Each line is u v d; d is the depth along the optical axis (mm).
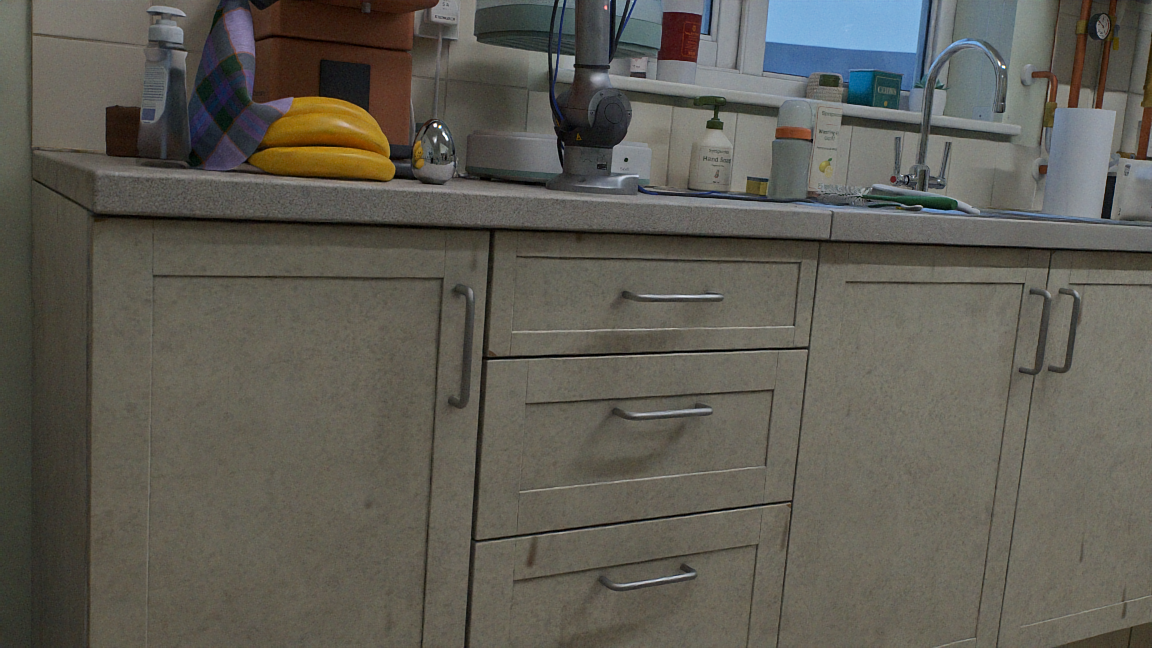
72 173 1129
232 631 1164
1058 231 1728
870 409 1611
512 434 1298
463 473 1272
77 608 1141
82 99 1523
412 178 1498
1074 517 1918
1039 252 1745
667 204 1336
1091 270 1821
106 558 1082
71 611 1186
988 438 1761
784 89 2384
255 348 1127
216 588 1147
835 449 1587
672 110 2031
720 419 1462
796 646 1609
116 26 1530
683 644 1495
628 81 1945
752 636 1555
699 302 1412
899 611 1719
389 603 1254
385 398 1210
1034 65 2513
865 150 2294
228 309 1106
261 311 1124
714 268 1415
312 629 1211
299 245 1129
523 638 1358
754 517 1519
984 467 1768
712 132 1983
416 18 1722
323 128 1212
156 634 1123
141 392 1073
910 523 1698
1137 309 1912
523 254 1265
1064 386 1841
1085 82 2622
